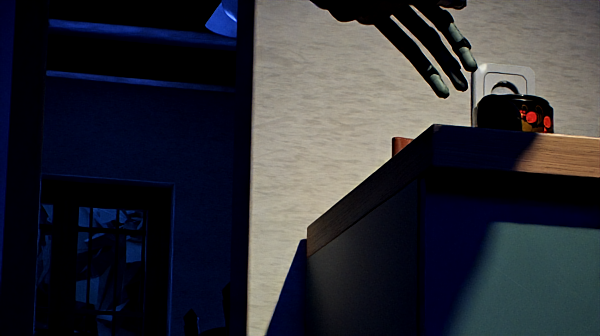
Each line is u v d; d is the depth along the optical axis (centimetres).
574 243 146.2
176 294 736.2
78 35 680.5
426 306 141.5
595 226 147.0
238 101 200.5
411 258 145.8
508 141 143.4
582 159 145.0
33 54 71.3
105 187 748.0
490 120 148.8
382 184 157.1
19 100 70.2
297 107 193.0
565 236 146.1
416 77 197.6
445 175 144.4
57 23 614.6
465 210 144.0
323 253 180.1
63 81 739.0
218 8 523.6
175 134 748.6
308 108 193.3
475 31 200.7
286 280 189.1
